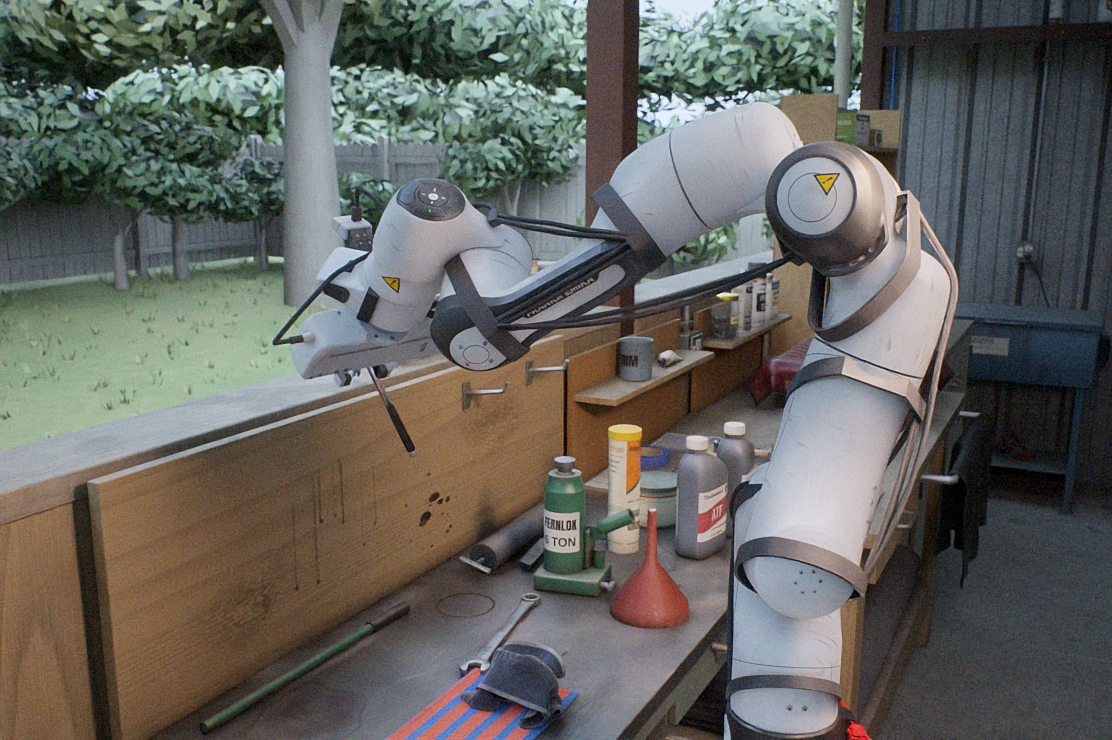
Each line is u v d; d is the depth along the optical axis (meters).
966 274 5.414
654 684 1.487
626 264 1.054
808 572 0.940
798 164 0.936
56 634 1.249
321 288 1.188
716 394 3.294
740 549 1.003
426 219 1.097
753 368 3.633
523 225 1.098
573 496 1.772
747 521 1.023
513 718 1.386
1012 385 5.416
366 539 1.712
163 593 1.335
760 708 1.061
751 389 3.157
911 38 5.102
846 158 0.922
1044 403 5.363
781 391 3.096
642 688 1.475
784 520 0.963
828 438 0.985
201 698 1.414
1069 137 5.089
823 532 0.949
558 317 1.095
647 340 2.550
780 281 3.711
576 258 1.059
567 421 2.388
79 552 1.267
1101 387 5.237
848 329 0.967
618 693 1.461
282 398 1.622
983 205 5.316
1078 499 5.071
